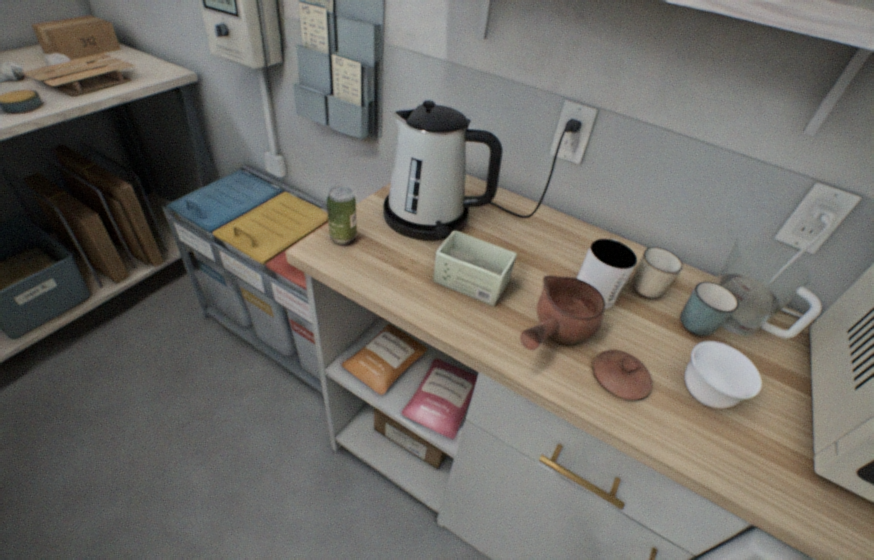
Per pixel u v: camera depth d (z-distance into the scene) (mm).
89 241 1531
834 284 780
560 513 831
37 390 1468
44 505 1214
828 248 754
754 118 714
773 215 775
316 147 1345
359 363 1105
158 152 1940
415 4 924
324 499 1315
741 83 697
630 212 923
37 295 1412
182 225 1396
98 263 1632
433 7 907
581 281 722
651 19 716
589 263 748
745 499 549
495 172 825
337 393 1236
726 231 836
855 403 556
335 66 1053
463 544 1260
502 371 665
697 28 689
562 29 799
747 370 644
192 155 1787
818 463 569
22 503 1211
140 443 1377
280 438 1441
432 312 739
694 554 678
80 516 1205
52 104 1176
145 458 1344
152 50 1534
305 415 1510
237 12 1063
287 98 1295
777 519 534
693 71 725
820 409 624
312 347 1417
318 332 1005
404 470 1307
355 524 1273
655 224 907
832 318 714
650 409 638
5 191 1635
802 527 529
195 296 1854
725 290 733
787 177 731
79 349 1605
